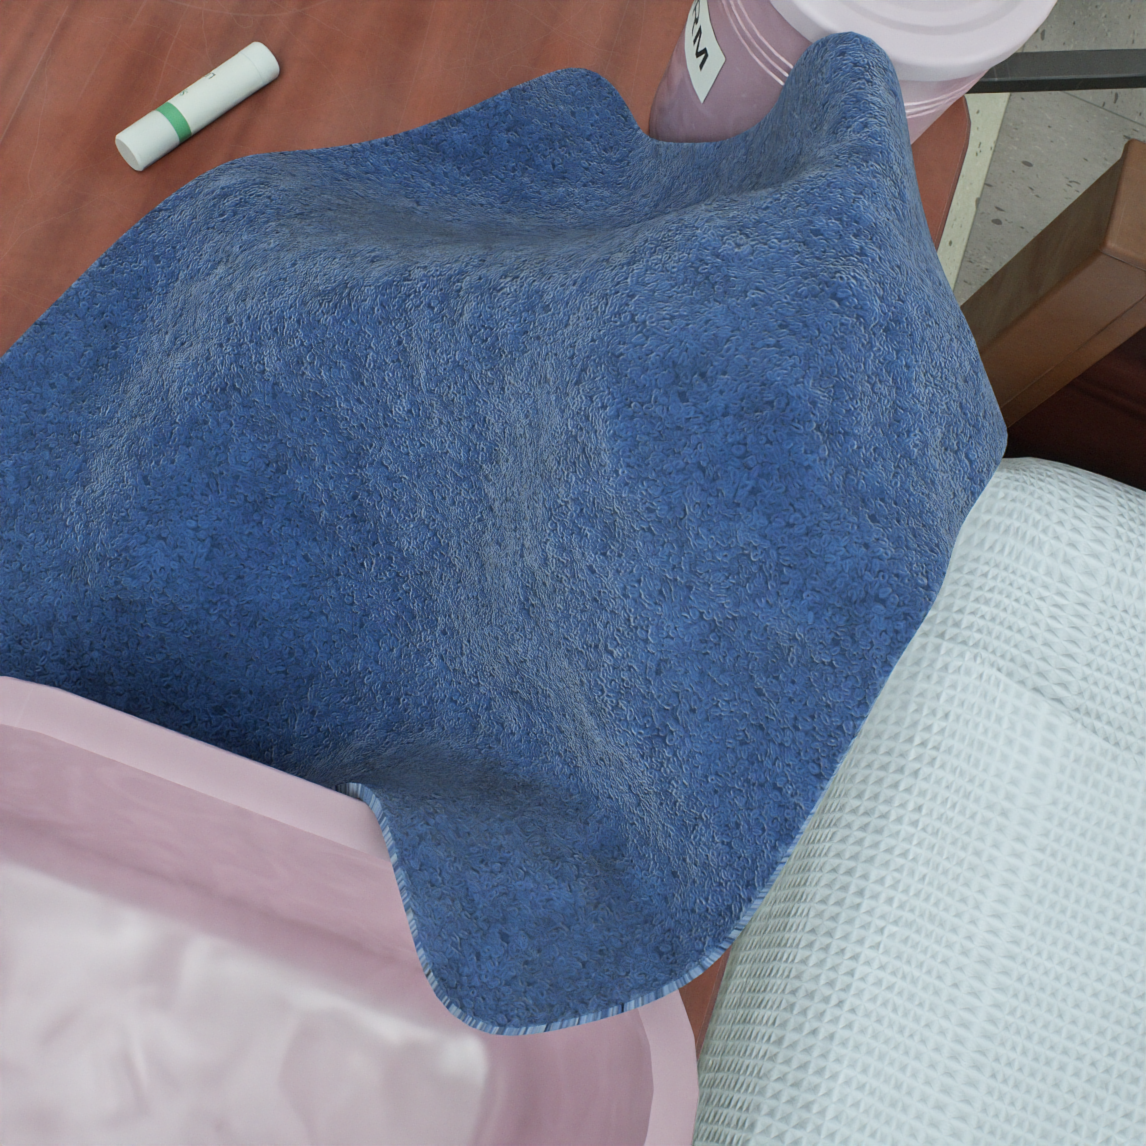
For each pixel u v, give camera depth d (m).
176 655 0.661
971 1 0.627
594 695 0.566
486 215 0.741
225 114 0.751
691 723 0.547
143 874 0.633
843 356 0.541
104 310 0.707
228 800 0.547
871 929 0.791
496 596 0.604
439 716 0.630
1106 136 1.809
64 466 0.681
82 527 0.666
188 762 0.549
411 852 0.540
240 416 0.659
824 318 0.544
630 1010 0.551
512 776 0.595
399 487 0.639
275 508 0.659
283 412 0.654
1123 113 1.822
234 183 0.720
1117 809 0.825
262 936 0.639
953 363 0.566
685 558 0.543
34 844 0.633
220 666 0.662
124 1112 0.615
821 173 0.575
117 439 0.678
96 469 0.675
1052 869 0.809
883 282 0.555
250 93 0.747
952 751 0.820
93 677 0.658
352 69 0.769
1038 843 0.812
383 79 0.770
